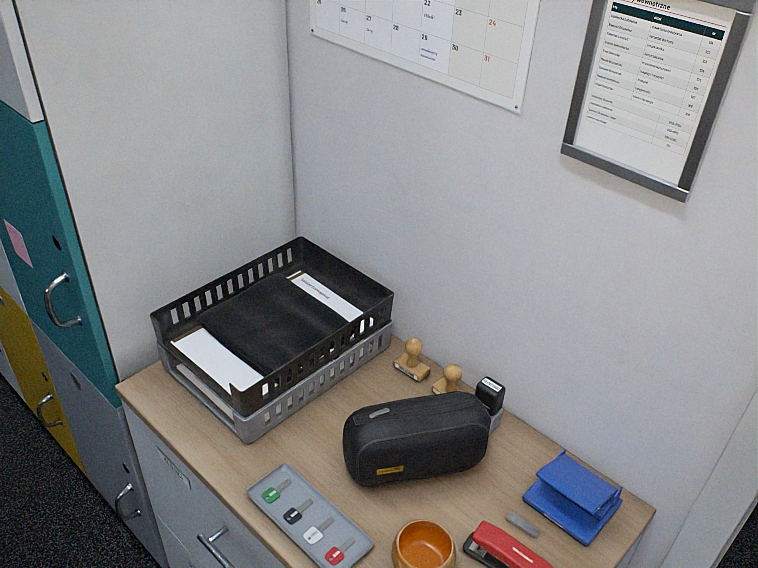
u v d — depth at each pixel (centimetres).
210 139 116.0
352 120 116.7
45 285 125.7
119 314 118.7
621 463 107.1
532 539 99.9
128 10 95.5
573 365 105.4
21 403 213.2
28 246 122.3
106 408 133.4
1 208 124.3
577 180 90.6
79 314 117.7
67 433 175.3
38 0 86.3
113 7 93.8
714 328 85.9
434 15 95.0
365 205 124.2
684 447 97.2
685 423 95.3
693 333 88.3
